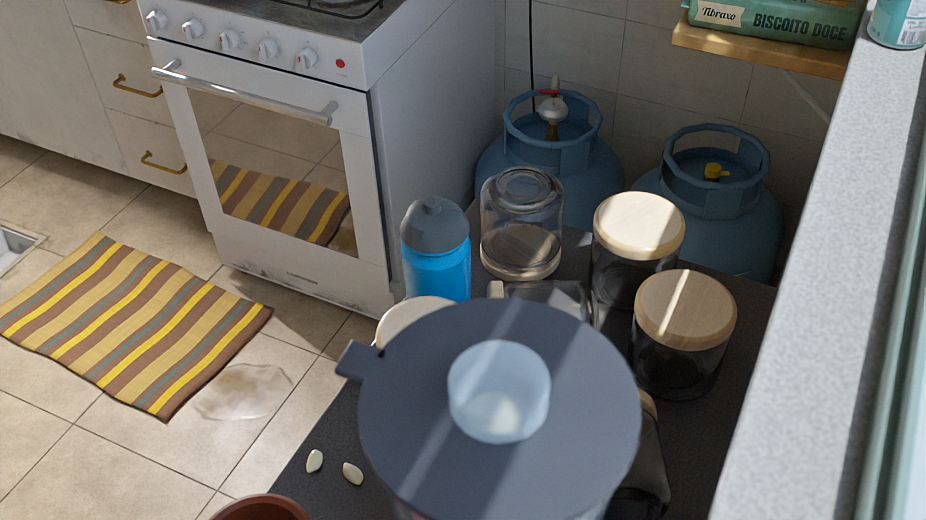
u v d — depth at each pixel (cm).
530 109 227.8
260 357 208.1
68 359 207.8
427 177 197.7
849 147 64.8
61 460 189.1
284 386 201.8
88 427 195.1
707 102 203.3
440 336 50.2
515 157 197.0
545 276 104.8
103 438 192.9
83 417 197.0
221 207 205.3
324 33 155.2
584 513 42.6
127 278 227.1
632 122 216.3
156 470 186.8
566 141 189.0
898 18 72.2
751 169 192.7
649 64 203.5
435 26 178.4
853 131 66.2
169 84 183.4
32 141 251.2
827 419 47.9
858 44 74.8
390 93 168.8
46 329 214.9
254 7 162.4
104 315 218.2
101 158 240.8
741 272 185.9
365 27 156.3
